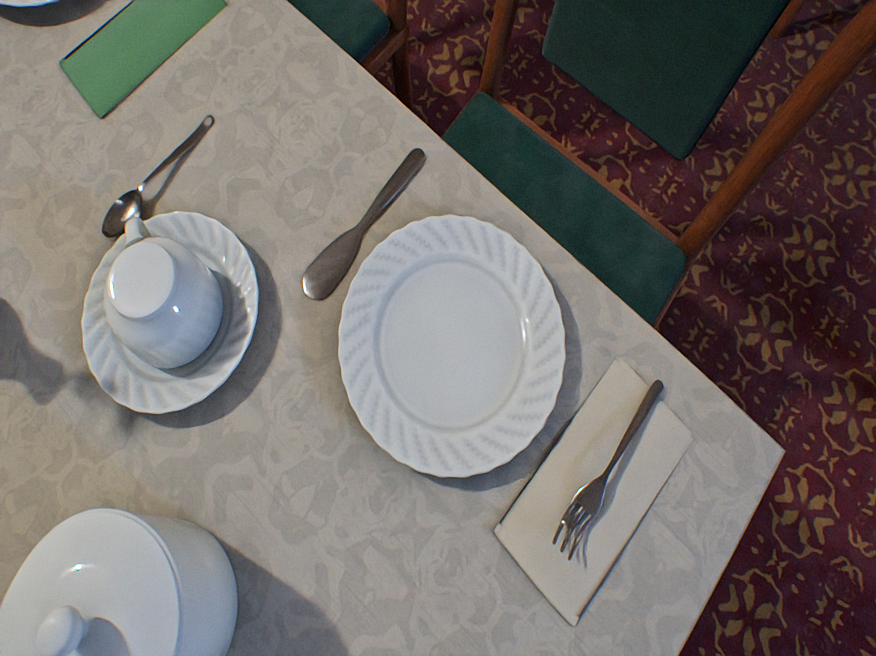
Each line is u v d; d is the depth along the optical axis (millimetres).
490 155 840
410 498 432
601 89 738
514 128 854
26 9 564
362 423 427
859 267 1316
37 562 312
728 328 1269
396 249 472
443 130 1412
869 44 508
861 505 1160
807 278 1306
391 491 433
